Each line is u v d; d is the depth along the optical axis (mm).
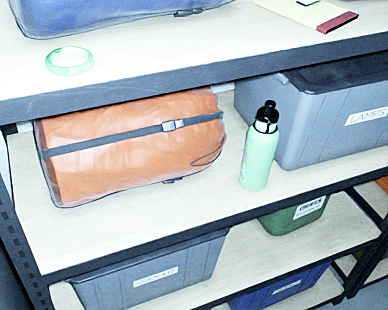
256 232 1409
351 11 751
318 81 871
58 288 1222
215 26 697
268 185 1001
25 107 536
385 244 1495
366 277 1676
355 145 1067
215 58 615
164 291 1194
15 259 728
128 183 889
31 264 755
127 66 586
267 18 731
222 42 655
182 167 915
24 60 586
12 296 1132
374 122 1018
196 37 664
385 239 1489
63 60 591
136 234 875
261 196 973
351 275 1663
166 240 888
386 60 954
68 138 797
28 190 954
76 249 840
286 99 924
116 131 830
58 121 806
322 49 684
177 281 1179
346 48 705
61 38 641
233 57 622
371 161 1084
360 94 908
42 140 788
